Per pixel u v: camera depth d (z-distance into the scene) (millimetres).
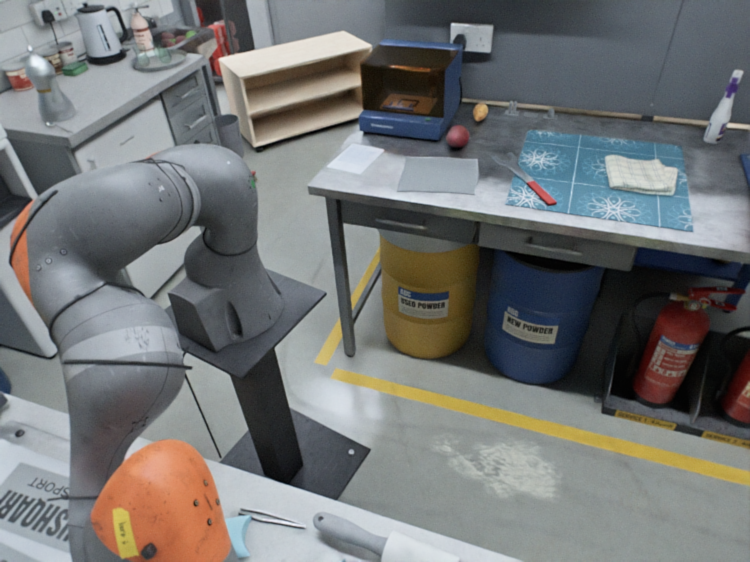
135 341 634
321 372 2227
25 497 866
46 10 2359
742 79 1764
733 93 1705
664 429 1960
